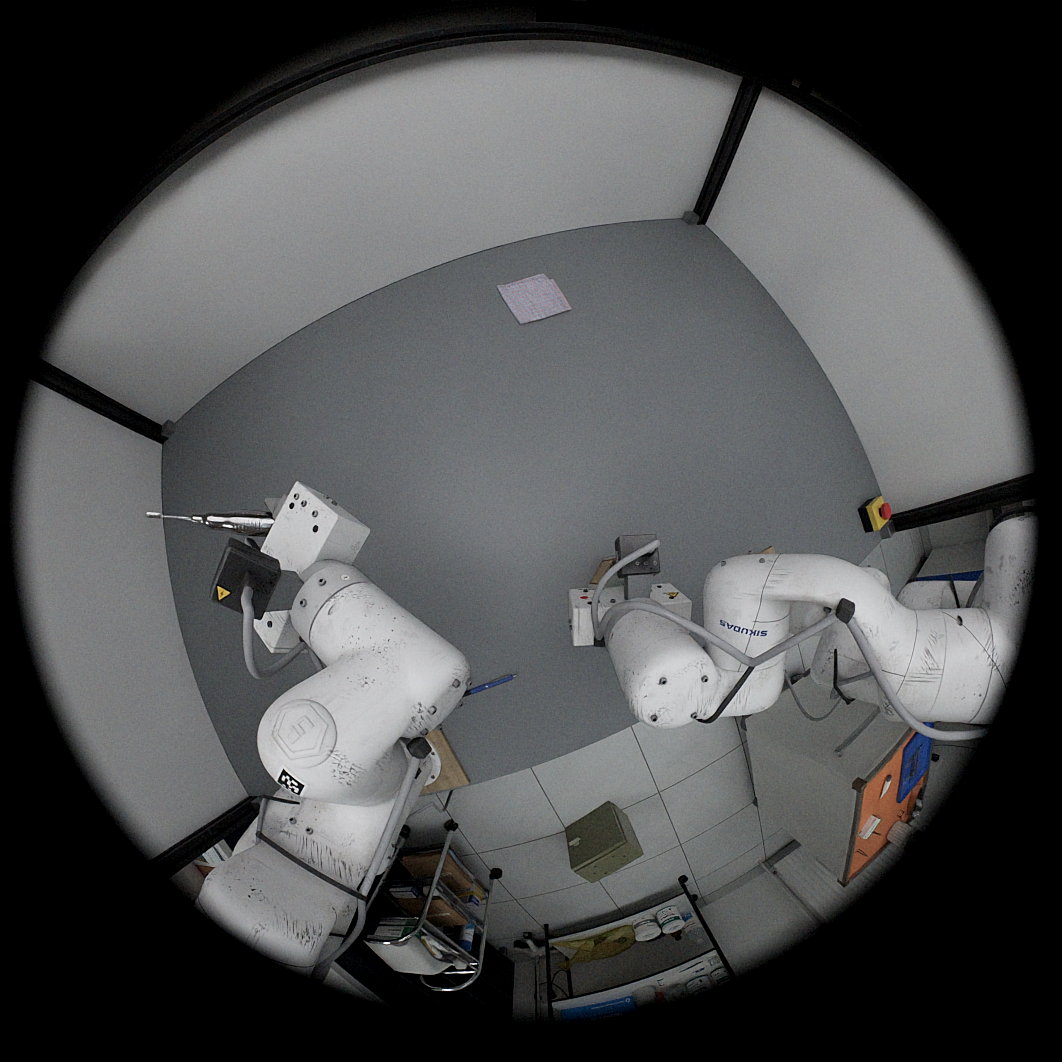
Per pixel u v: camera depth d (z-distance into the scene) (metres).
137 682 0.370
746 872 0.977
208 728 0.521
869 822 0.349
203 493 0.653
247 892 0.063
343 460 0.657
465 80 0.275
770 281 0.710
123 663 0.351
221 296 0.489
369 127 0.317
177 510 0.647
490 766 0.545
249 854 0.099
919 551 1.305
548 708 0.566
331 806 0.178
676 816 1.122
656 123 0.431
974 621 0.078
